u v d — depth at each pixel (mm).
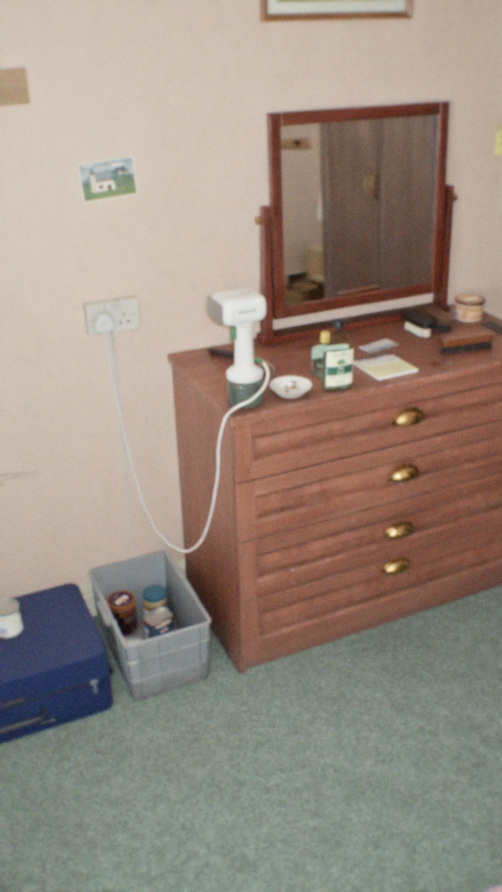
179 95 2141
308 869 1905
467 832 1979
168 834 1996
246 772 2156
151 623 2550
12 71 1942
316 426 2177
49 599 2473
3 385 2285
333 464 2246
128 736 2272
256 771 2159
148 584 2689
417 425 2311
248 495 2174
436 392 2286
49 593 2498
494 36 2432
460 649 2549
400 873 1889
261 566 2307
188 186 2256
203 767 2174
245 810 2053
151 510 2661
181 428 2487
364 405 2202
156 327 2397
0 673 2198
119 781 2138
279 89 2241
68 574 2637
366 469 2312
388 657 2526
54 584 2632
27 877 1898
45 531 2536
